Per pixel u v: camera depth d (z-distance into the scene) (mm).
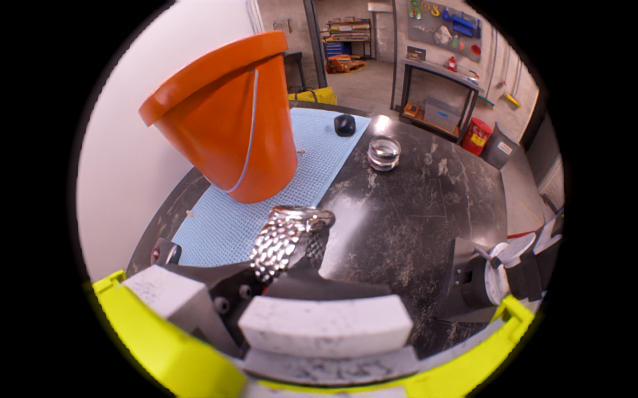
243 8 233
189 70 81
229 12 213
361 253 244
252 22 304
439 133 1600
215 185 264
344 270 233
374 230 261
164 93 82
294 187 331
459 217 242
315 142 405
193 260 263
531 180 932
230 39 306
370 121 439
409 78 1406
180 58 219
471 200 254
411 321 168
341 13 3272
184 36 171
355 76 3084
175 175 409
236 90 136
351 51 4681
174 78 77
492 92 784
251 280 69
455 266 185
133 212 283
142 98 188
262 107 179
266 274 67
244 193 280
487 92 819
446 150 343
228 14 218
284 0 1028
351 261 239
